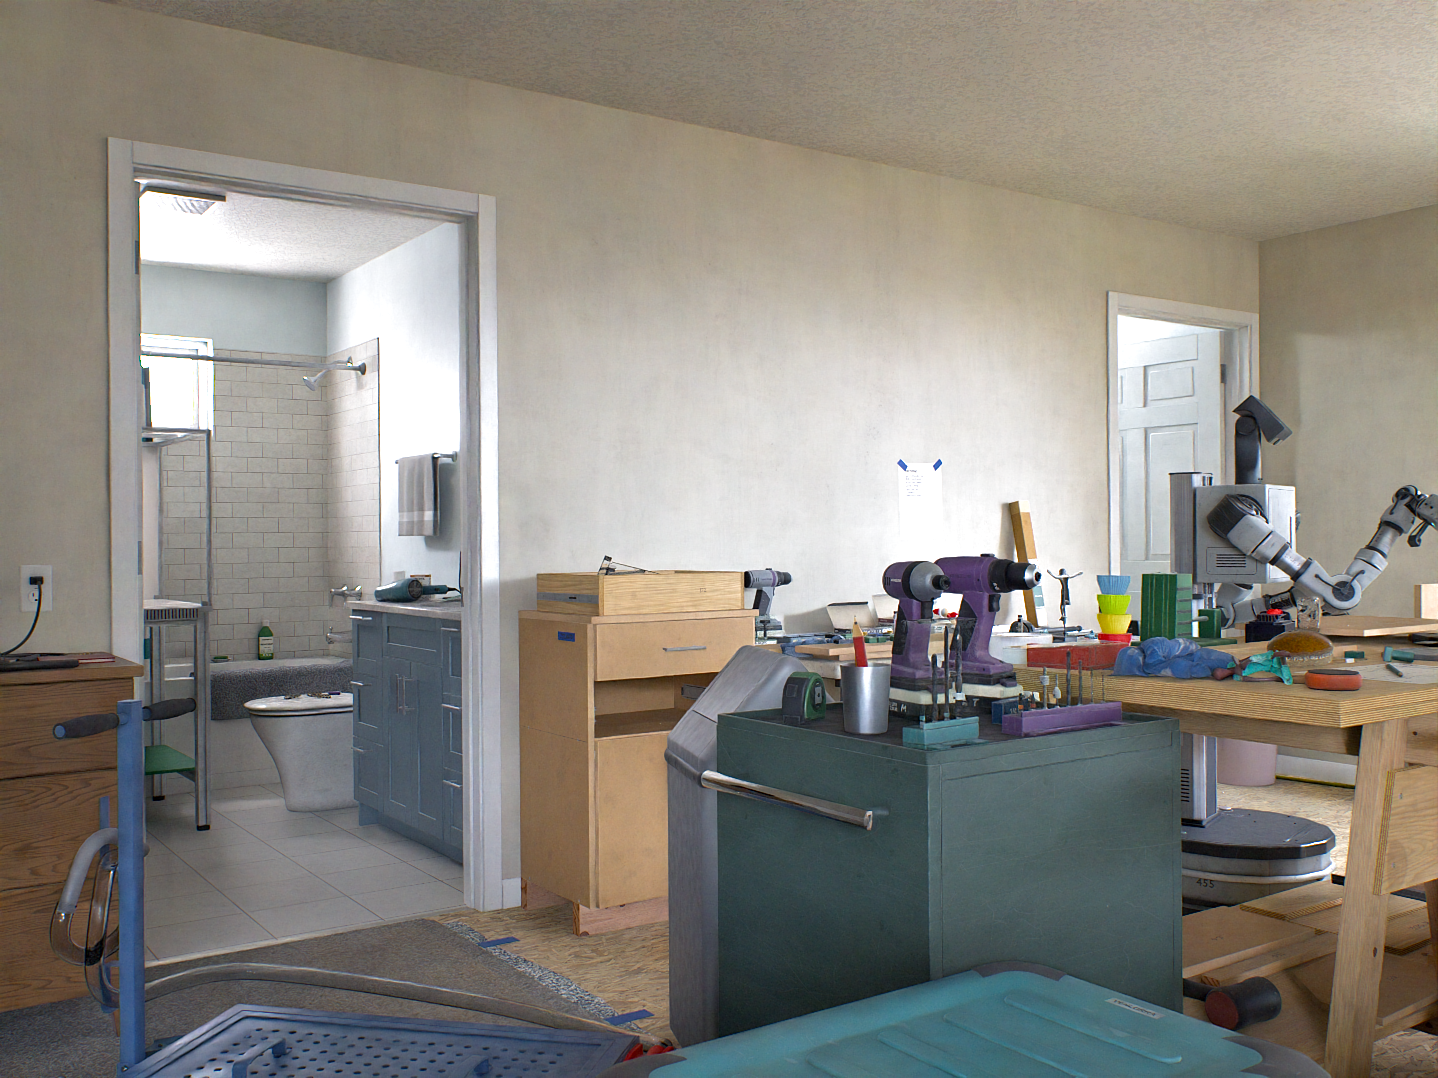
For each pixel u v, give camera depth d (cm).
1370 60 376.1
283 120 353.6
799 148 453.8
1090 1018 108.2
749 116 421.1
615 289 411.9
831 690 460.8
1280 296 597.4
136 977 230.8
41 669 280.1
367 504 635.4
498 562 387.3
